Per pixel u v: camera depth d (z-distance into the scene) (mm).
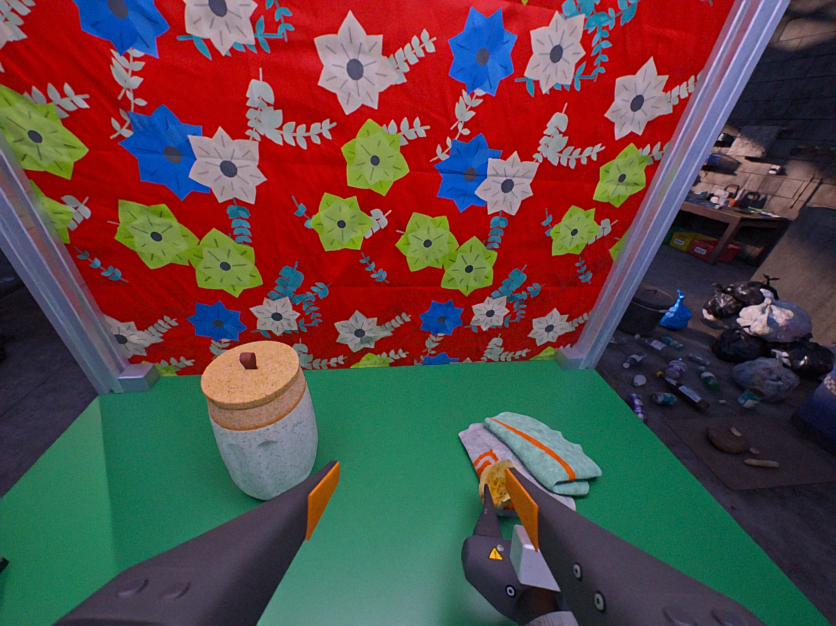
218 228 450
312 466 426
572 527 84
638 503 443
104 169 391
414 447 491
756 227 4107
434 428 524
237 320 535
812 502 1341
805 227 2285
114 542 356
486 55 387
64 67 337
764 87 4035
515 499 118
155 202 420
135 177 401
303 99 383
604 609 62
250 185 426
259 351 367
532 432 471
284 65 363
